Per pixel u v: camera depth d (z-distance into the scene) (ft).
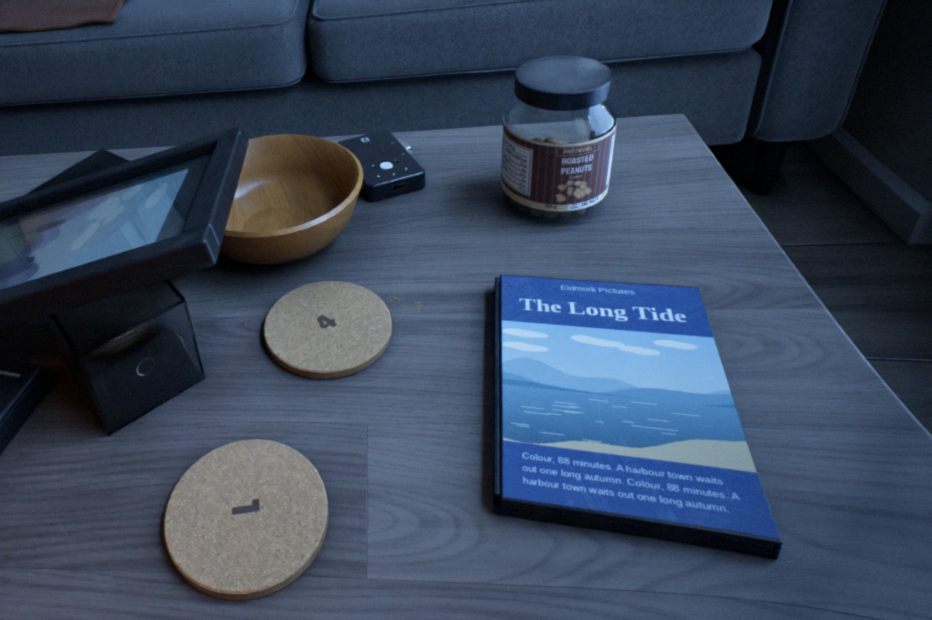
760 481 1.325
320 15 3.888
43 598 1.366
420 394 1.632
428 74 3.943
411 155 2.345
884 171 4.088
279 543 1.363
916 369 3.299
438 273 1.953
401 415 1.592
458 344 1.738
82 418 1.705
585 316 1.697
